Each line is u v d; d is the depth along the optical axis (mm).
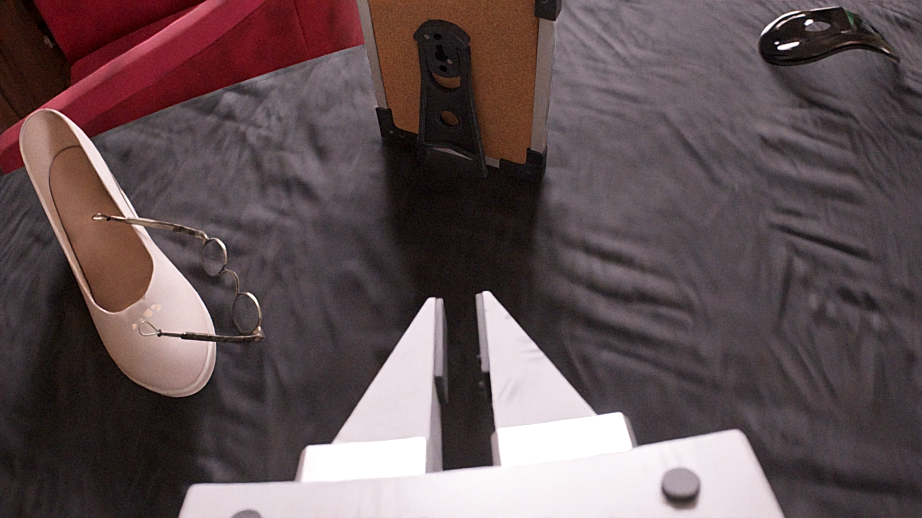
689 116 518
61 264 467
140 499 365
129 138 539
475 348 415
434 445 122
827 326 408
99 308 390
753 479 82
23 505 359
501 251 454
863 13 605
